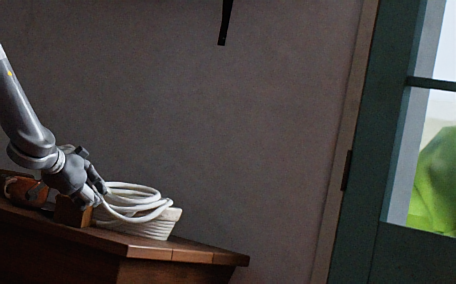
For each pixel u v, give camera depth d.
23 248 2.636
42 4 3.488
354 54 2.768
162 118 3.111
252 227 2.867
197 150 3.017
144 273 2.512
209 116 3.011
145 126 3.145
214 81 3.020
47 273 2.585
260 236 2.847
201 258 2.604
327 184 2.761
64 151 2.446
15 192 2.790
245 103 2.944
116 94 3.233
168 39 3.145
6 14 3.584
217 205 2.946
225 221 2.922
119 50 3.254
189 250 2.569
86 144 3.274
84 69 3.329
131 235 2.648
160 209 2.632
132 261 2.466
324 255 2.728
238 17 3.005
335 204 2.732
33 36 3.489
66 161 2.429
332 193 2.742
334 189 2.741
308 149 2.801
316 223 2.755
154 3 3.200
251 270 2.847
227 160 2.950
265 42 2.937
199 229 2.970
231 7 3.022
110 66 3.266
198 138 3.022
